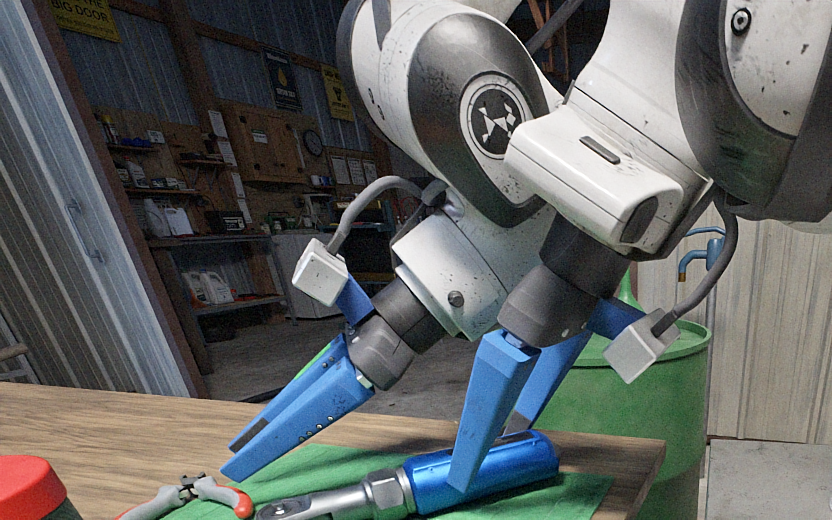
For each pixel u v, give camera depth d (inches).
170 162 178.26
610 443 20.80
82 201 103.65
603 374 35.49
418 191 15.07
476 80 11.65
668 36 9.25
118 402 26.69
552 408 37.23
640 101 9.80
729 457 31.59
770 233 77.00
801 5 5.76
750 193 7.40
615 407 36.73
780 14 5.86
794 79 6.08
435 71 11.40
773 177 6.98
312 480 18.03
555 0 302.30
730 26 6.11
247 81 201.80
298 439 15.14
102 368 124.30
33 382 121.14
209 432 22.62
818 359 83.61
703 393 42.29
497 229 14.60
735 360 87.21
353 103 14.94
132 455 20.50
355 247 162.00
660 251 11.77
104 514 16.35
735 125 6.72
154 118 172.28
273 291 215.24
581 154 9.35
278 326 211.79
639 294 86.36
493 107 12.09
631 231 10.13
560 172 9.09
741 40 6.16
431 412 113.95
